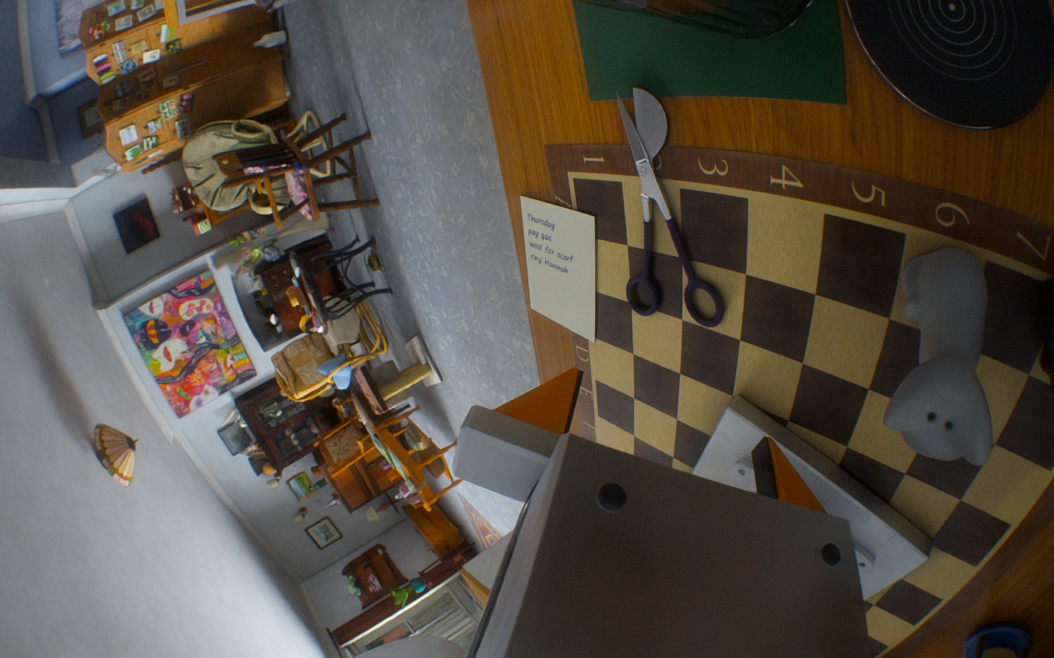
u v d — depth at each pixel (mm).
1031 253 77
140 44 2019
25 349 1431
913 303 117
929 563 154
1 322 1217
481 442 115
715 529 80
